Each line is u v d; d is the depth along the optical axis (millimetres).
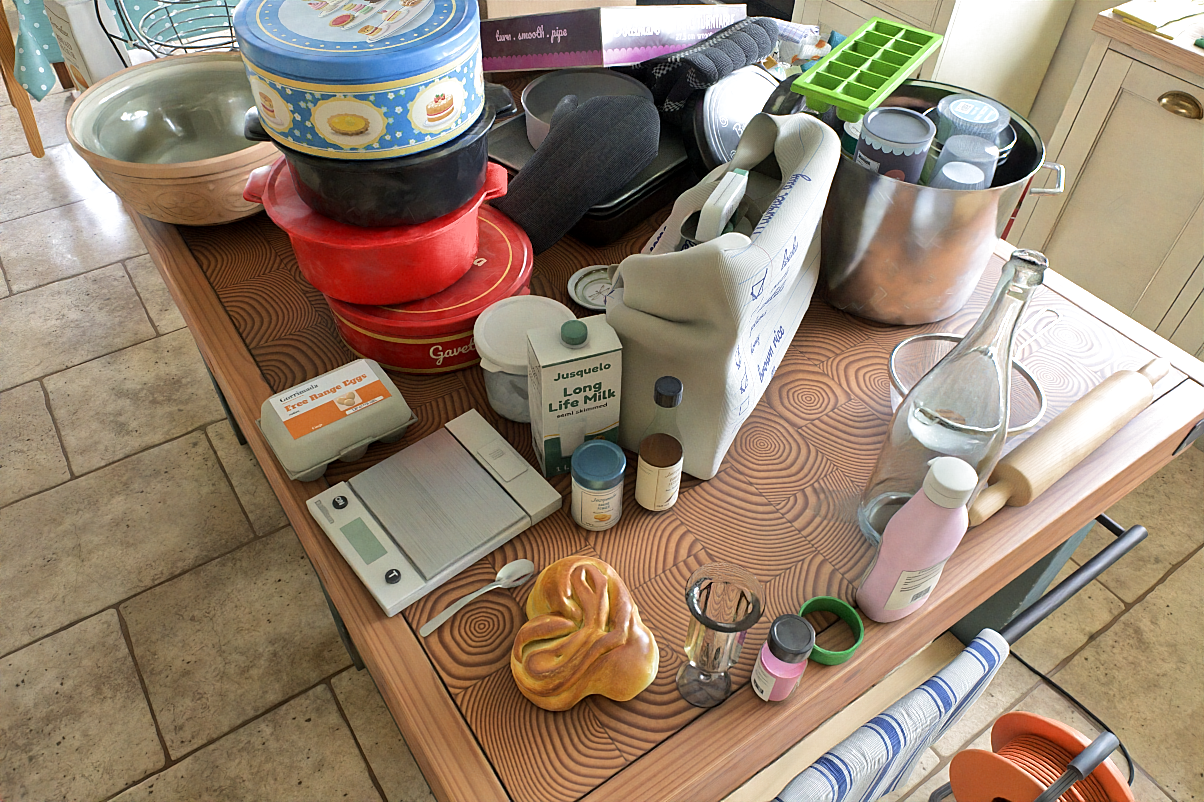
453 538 909
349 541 905
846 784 960
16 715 1700
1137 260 2138
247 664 1786
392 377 1106
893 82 1127
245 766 1644
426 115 900
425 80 875
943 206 1046
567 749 786
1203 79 1856
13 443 2173
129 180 1165
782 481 1007
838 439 1054
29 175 2999
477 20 922
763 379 995
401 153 913
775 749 882
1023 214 2339
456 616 875
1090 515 1104
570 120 1217
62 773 1627
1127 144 2048
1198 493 2168
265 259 1266
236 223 1325
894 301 1164
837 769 955
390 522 921
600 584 850
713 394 909
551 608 838
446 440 1002
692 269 833
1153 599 1953
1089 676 1820
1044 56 2637
